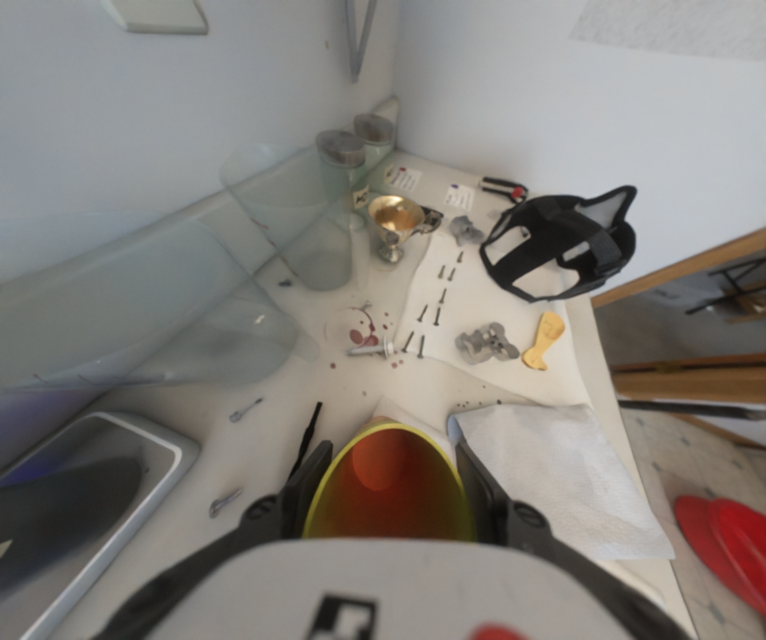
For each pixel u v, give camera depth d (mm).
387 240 279
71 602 131
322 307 264
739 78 339
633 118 391
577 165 464
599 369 270
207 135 192
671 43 332
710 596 839
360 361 232
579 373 261
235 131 211
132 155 159
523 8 348
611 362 1322
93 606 138
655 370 1144
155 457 168
